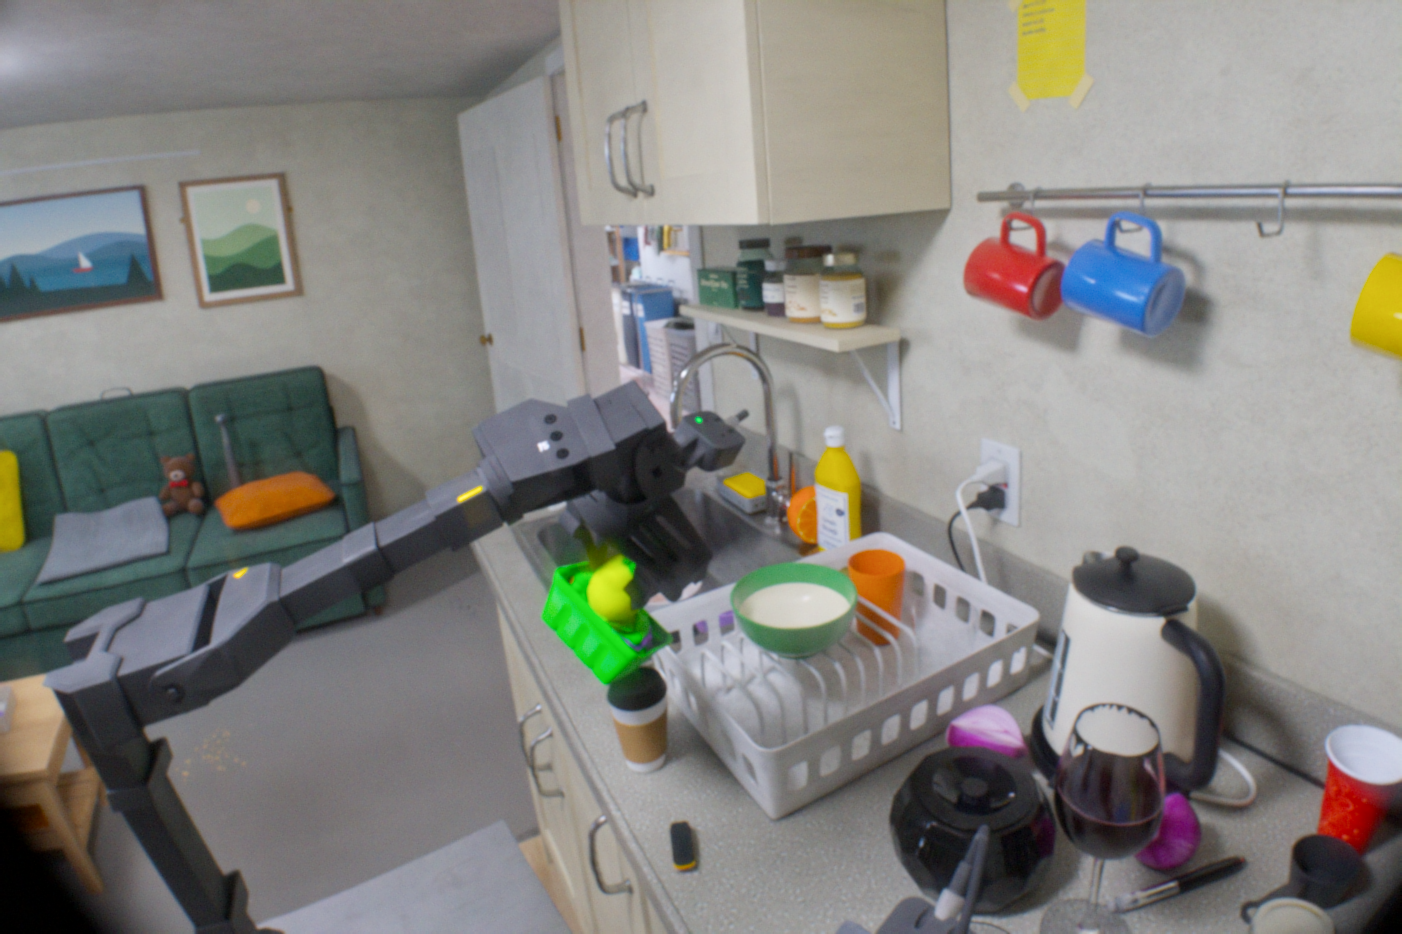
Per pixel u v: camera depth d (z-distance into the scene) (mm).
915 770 664
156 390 3040
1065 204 889
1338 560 664
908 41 974
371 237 3466
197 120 3039
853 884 640
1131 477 866
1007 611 921
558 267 2718
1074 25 830
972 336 1059
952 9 990
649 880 661
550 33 2427
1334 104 611
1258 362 714
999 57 937
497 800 1910
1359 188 560
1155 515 843
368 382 3551
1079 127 854
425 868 727
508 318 3236
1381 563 627
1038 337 957
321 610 412
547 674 992
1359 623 649
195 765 2024
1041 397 968
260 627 384
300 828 1801
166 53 2039
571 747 878
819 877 651
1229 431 751
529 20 2231
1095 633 692
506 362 3373
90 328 2945
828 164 941
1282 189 612
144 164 2963
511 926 658
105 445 2859
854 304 1157
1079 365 909
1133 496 867
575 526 609
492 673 2487
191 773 1989
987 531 1093
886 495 1280
